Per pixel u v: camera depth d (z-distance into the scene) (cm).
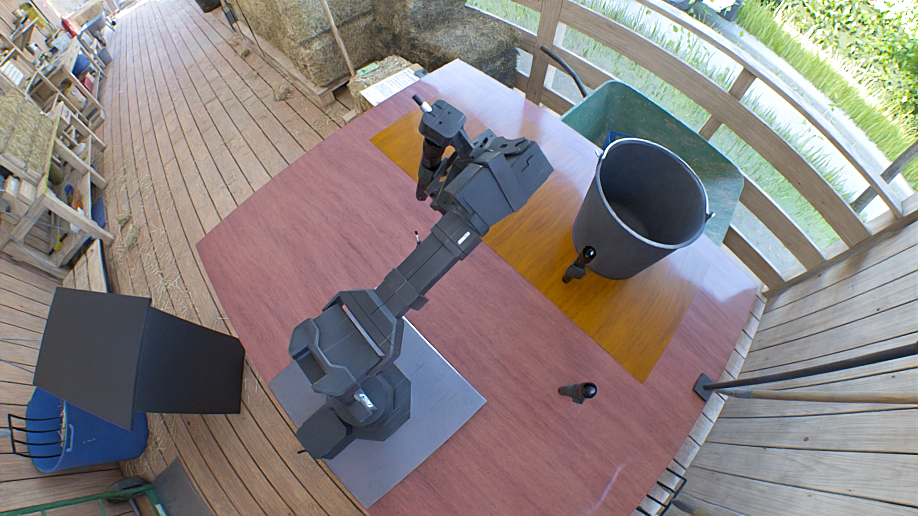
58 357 63.0
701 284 83.6
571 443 66.2
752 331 144.9
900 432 33.5
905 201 63.6
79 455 67.3
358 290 36.2
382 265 85.9
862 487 34.6
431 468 63.8
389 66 160.6
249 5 188.1
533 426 68.3
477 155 41.3
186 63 268.5
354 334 35.2
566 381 73.0
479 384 72.9
